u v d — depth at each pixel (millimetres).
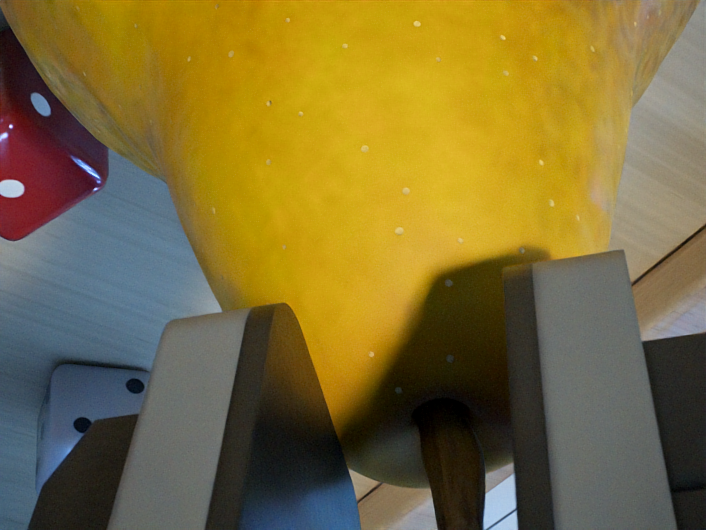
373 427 85
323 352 85
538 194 87
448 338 83
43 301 229
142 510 64
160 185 210
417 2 90
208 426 68
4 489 274
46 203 181
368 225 84
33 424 257
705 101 210
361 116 86
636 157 219
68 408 235
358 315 84
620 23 101
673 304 234
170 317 237
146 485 66
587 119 93
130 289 229
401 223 84
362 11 90
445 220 84
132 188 210
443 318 83
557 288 71
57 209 183
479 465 84
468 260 83
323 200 85
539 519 58
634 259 240
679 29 125
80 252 220
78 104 119
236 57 92
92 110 117
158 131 102
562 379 65
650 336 238
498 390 83
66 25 110
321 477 80
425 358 83
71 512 71
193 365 73
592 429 61
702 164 222
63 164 176
